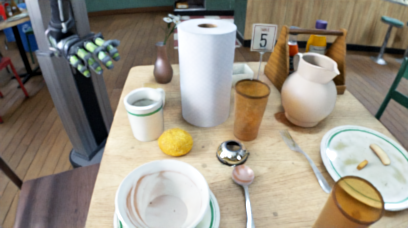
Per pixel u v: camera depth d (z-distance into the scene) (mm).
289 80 541
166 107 628
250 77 716
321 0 2783
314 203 391
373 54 3247
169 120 583
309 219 365
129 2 4695
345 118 601
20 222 598
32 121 1732
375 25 3056
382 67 2833
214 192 415
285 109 568
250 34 3008
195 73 482
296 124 571
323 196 402
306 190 415
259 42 547
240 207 389
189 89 515
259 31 530
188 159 479
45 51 785
